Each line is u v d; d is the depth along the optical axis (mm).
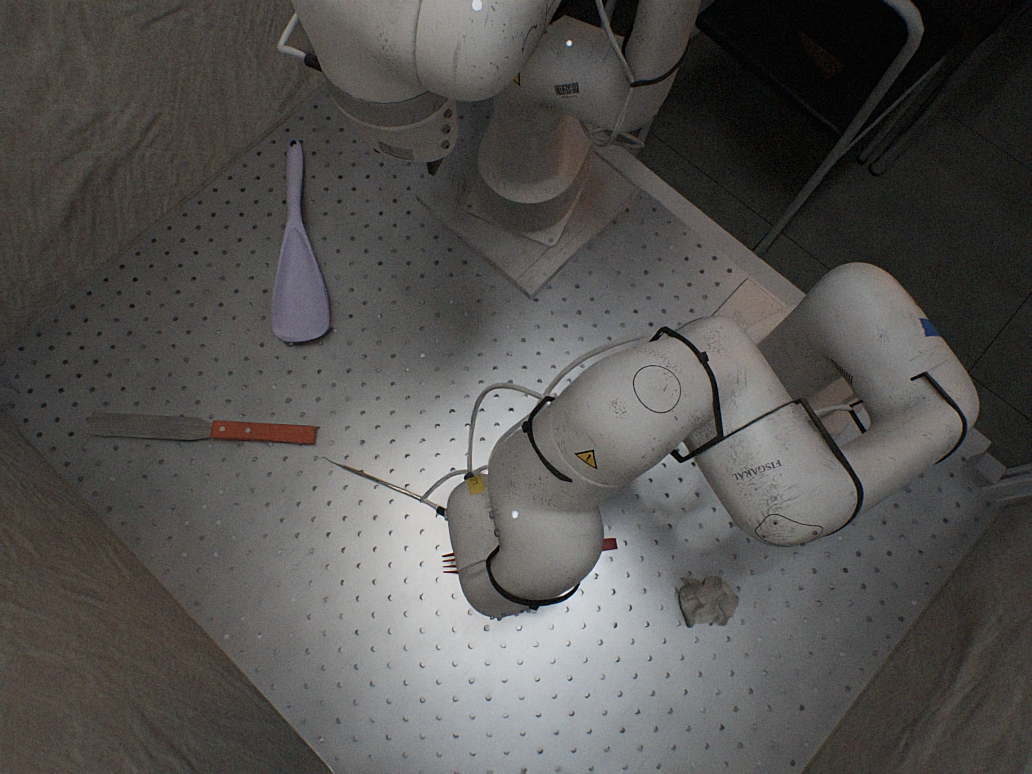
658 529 832
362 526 827
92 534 765
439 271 913
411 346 886
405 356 882
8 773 401
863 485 479
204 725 619
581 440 455
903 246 1880
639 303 906
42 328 883
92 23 680
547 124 741
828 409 617
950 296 1844
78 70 701
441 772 761
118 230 878
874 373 591
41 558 632
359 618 800
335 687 781
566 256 905
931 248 1880
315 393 868
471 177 933
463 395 870
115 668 580
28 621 537
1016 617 663
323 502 833
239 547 818
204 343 882
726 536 831
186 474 839
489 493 564
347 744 766
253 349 881
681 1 532
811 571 834
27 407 857
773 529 473
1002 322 1828
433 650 792
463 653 792
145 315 890
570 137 864
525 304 903
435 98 403
